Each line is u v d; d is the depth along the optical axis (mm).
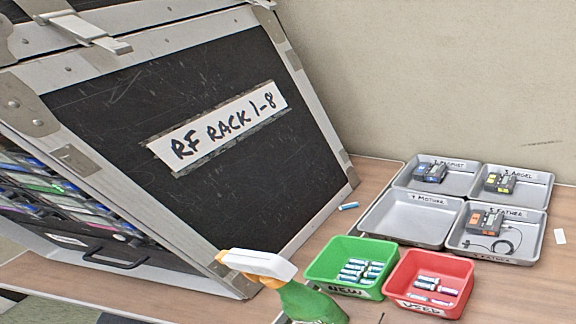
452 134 859
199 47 475
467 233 754
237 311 600
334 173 783
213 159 516
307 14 694
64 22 342
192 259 511
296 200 686
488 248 722
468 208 780
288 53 612
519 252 716
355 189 863
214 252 537
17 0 319
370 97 822
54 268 658
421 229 759
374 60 743
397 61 733
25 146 341
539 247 675
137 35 407
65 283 633
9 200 495
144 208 440
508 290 648
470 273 593
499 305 623
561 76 684
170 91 449
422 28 667
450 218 788
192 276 639
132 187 424
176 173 471
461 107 791
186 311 597
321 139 727
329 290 616
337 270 664
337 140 773
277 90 605
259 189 600
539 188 882
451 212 803
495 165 886
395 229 757
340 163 795
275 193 634
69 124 365
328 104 867
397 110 836
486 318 602
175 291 627
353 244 664
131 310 596
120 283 636
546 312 614
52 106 352
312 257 695
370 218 738
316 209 744
